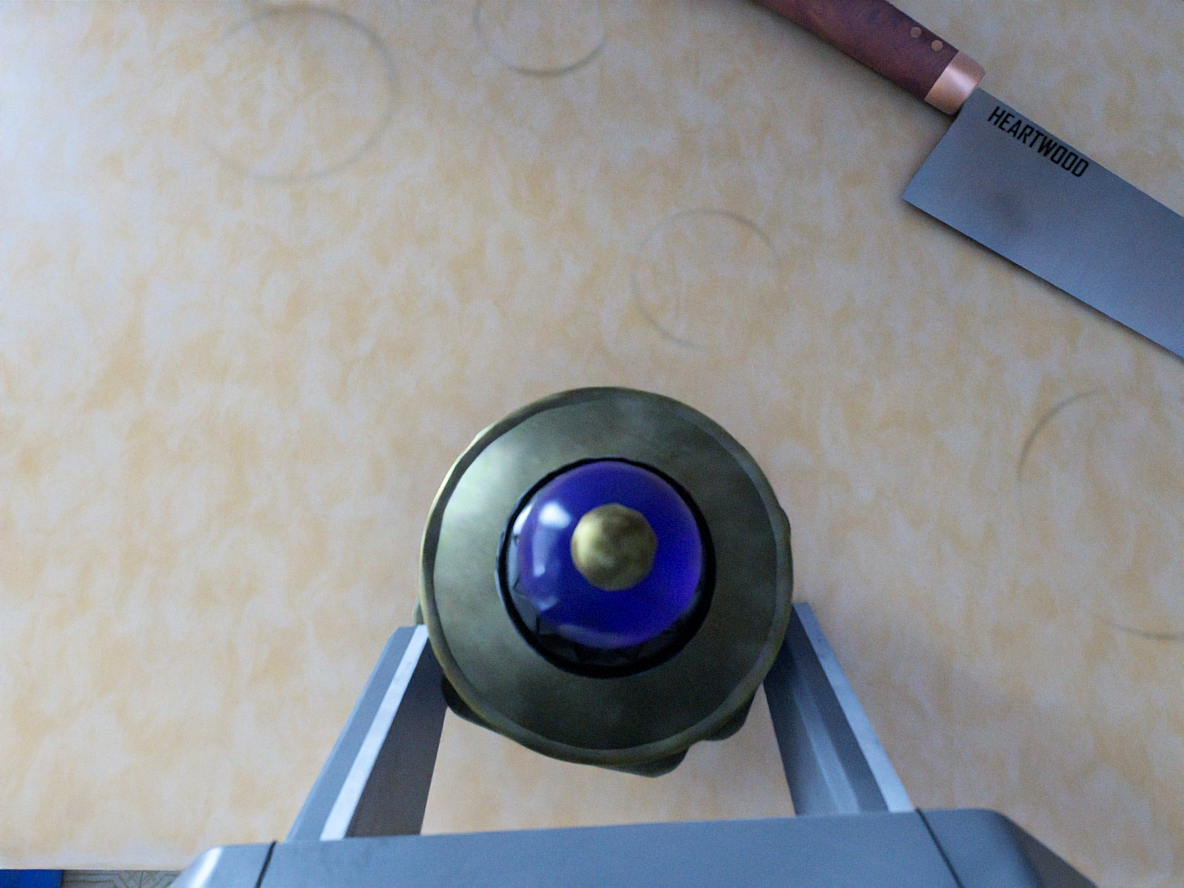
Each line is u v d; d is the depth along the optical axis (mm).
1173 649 205
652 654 119
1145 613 207
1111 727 200
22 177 235
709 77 247
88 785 193
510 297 228
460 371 222
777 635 124
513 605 122
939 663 203
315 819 99
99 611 204
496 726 120
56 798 192
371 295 227
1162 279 226
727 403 220
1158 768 197
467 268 230
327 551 208
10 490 211
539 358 223
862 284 230
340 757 111
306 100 243
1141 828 194
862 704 200
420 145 240
